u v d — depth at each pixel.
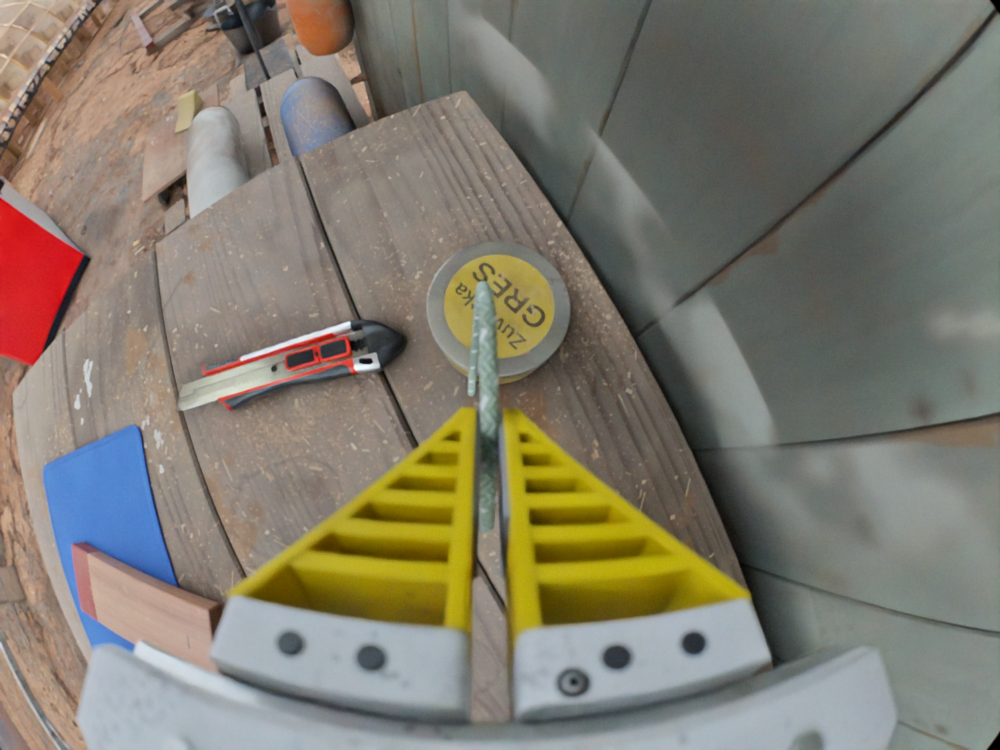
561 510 0.076
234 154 0.690
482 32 0.321
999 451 0.066
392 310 0.294
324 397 0.280
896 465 0.136
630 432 0.285
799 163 0.134
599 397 0.289
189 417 0.271
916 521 0.123
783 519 0.256
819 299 0.161
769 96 0.127
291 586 0.059
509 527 0.075
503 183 0.319
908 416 0.124
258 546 0.256
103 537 0.240
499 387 0.287
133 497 0.252
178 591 0.232
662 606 0.066
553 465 0.092
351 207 0.310
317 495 0.267
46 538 0.230
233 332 0.286
